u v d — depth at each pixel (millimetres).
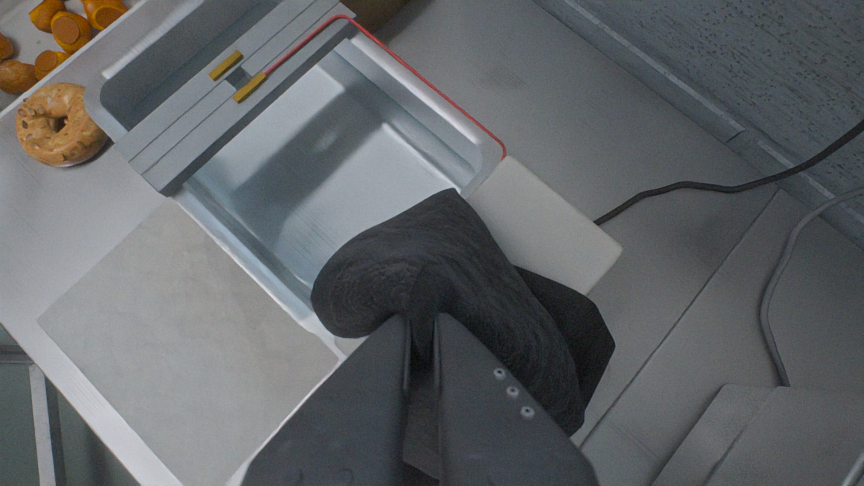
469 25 500
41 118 449
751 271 439
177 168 306
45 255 436
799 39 358
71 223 444
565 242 289
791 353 422
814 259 443
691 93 470
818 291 435
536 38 497
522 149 467
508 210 294
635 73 501
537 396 217
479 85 483
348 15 335
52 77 481
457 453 112
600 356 383
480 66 489
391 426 119
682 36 428
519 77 486
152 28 346
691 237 447
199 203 314
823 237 448
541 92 482
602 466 397
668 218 451
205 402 406
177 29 351
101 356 414
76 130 436
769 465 296
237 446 398
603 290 434
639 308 430
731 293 434
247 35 330
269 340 419
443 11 504
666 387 413
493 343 187
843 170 414
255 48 328
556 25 502
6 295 427
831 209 453
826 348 423
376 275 169
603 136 471
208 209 314
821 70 364
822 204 422
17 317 422
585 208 453
